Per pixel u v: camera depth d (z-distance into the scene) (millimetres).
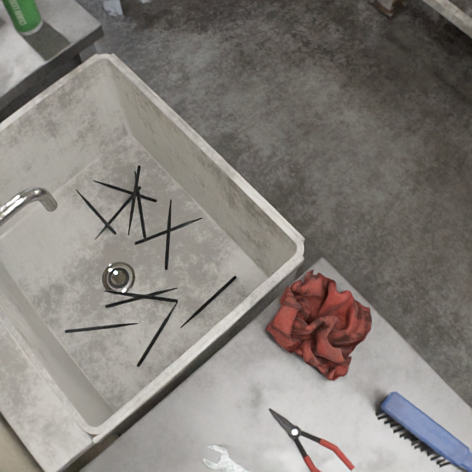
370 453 798
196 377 843
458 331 1763
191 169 1164
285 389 836
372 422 815
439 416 816
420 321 1778
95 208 1330
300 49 2189
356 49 2193
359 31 2231
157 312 1236
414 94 2111
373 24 2247
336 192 1950
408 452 797
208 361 853
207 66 2156
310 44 2200
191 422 818
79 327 1222
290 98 2098
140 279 1264
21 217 1314
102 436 826
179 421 818
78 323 1226
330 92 2109
